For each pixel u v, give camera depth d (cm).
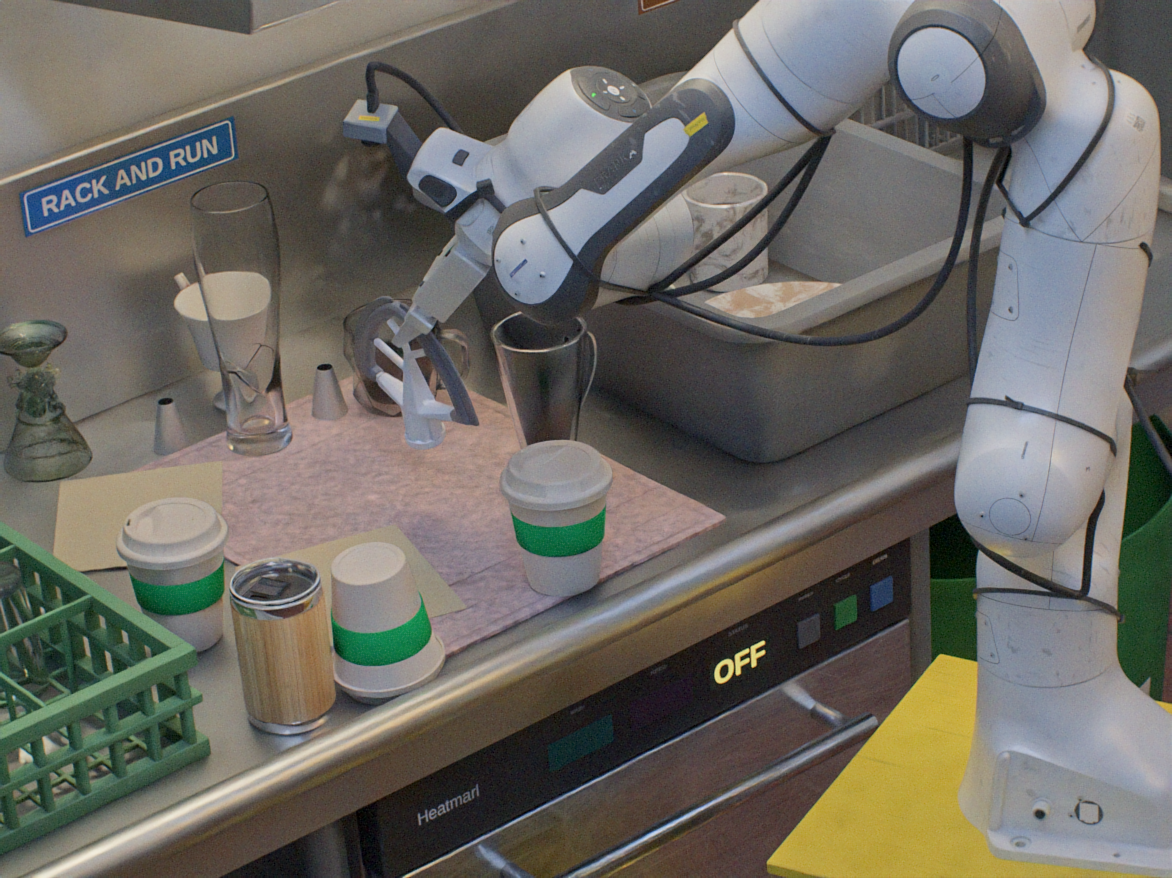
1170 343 313.6
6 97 304.6
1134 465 356.1
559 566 281.1
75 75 308.6
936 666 289.0
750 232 329.9
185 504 279.2
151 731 261.2
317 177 327.9
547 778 283.6
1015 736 261.3
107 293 316.3
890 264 299.1
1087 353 244.0
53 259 311.0
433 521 296.2
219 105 317.4
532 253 256.5
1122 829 261.1
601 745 286.5
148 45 312.8
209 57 317.8
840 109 248.4
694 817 288.4
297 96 323.0
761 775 292.9
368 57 326.9
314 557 291.5
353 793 267.5
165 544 273.5
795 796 305.5
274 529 296.8
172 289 321.1
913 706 283.6
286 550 293.2
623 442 307.8
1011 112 234.5
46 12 304.2
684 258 266.3
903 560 304.1
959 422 306.9
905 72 235.1
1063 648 257.2
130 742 268.2
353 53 326.2
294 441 311.2
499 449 307.1
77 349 316.2
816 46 244.0
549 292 256.9
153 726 261.1
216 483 304.0
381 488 302.0
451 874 280.1
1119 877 259.7
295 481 304.3
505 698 274.9
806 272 335.1
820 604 298.7
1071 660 257.9
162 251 318.8
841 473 299.8
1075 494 243.8
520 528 280.6
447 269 275.3
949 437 299.3
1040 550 246.1
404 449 308.4
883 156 323.0
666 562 288.0
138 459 311.2
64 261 311.9
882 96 351.1
